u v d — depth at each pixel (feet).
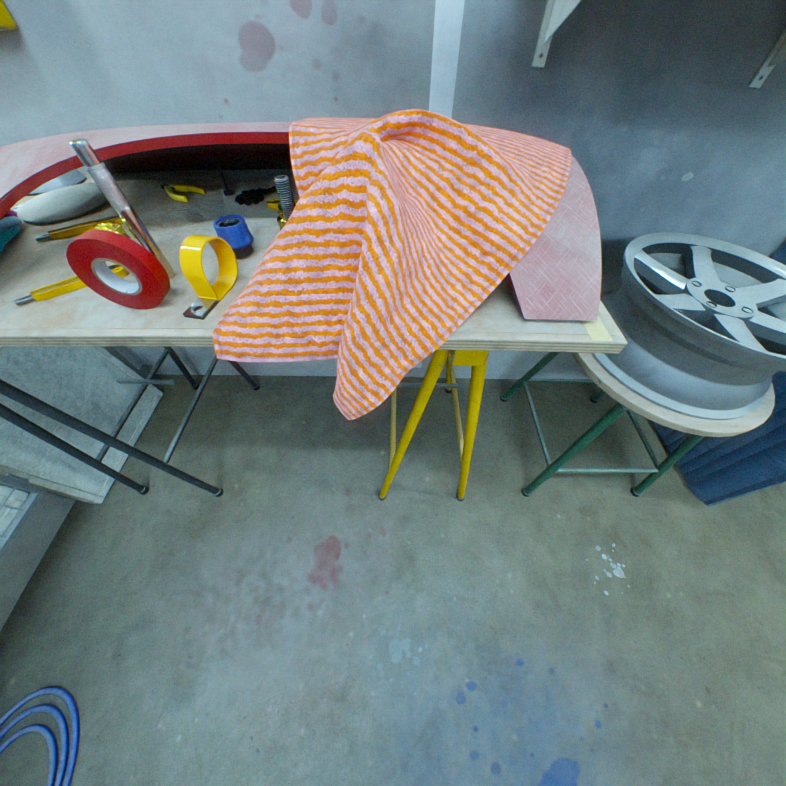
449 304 1.020
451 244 1.045
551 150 1.127
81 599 2.594
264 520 3.038
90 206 1.605
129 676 2.296
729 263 2.057
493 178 0.973
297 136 1.105
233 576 2.738
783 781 1.930
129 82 1.690
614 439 3.628
